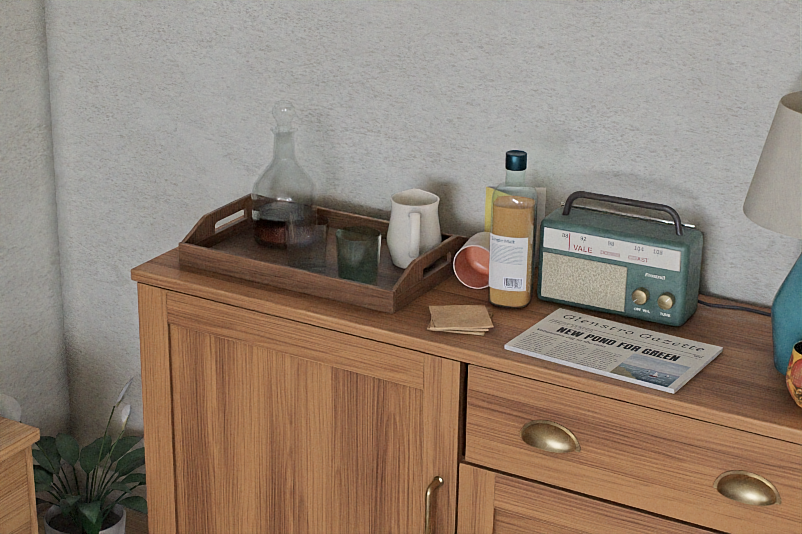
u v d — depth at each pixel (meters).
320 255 2.956
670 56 2.744
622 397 2.473
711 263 2.821
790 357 2.408
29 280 3.529
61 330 3.656
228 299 2.806
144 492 3.673
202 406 2.932
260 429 2.879
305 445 2.838
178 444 2.991
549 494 2.602
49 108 3.479
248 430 2.894
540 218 2.906
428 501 2.679
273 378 2.828
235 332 2.829
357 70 3.065
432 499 2.724
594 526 2.578
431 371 2.645
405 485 2.754
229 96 3.233
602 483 2.546
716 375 2.516
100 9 3.331
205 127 3.287
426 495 2.677
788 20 2.623
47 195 3.527
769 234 2.751
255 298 2.780
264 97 3.191
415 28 2.975
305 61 3.117
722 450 2.422
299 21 3.096
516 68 2.897
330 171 3.166
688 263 2.647
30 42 3.387
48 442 3.516
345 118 3.111
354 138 3.115
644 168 2.831
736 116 2.717
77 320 3.635
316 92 3.126
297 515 2.897
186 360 2.917
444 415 2.658
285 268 2.808
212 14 3.193
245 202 3.059
